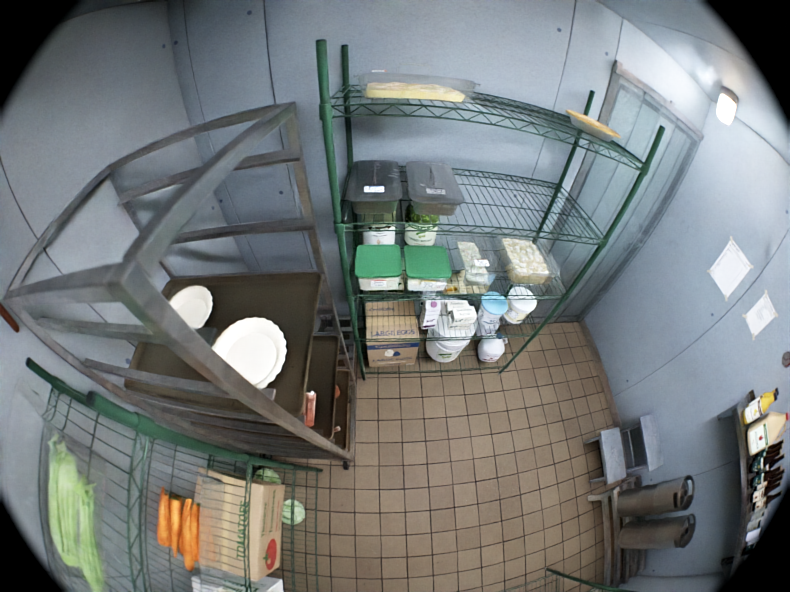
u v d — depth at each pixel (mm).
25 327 176
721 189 562
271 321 679
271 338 673
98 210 423
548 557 1019
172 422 713
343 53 644
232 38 525
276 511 781
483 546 1147
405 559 1117
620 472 1135
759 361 350
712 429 612
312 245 732
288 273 802
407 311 1628
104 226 461
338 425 1268
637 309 1458
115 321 535
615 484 1262
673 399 1015
